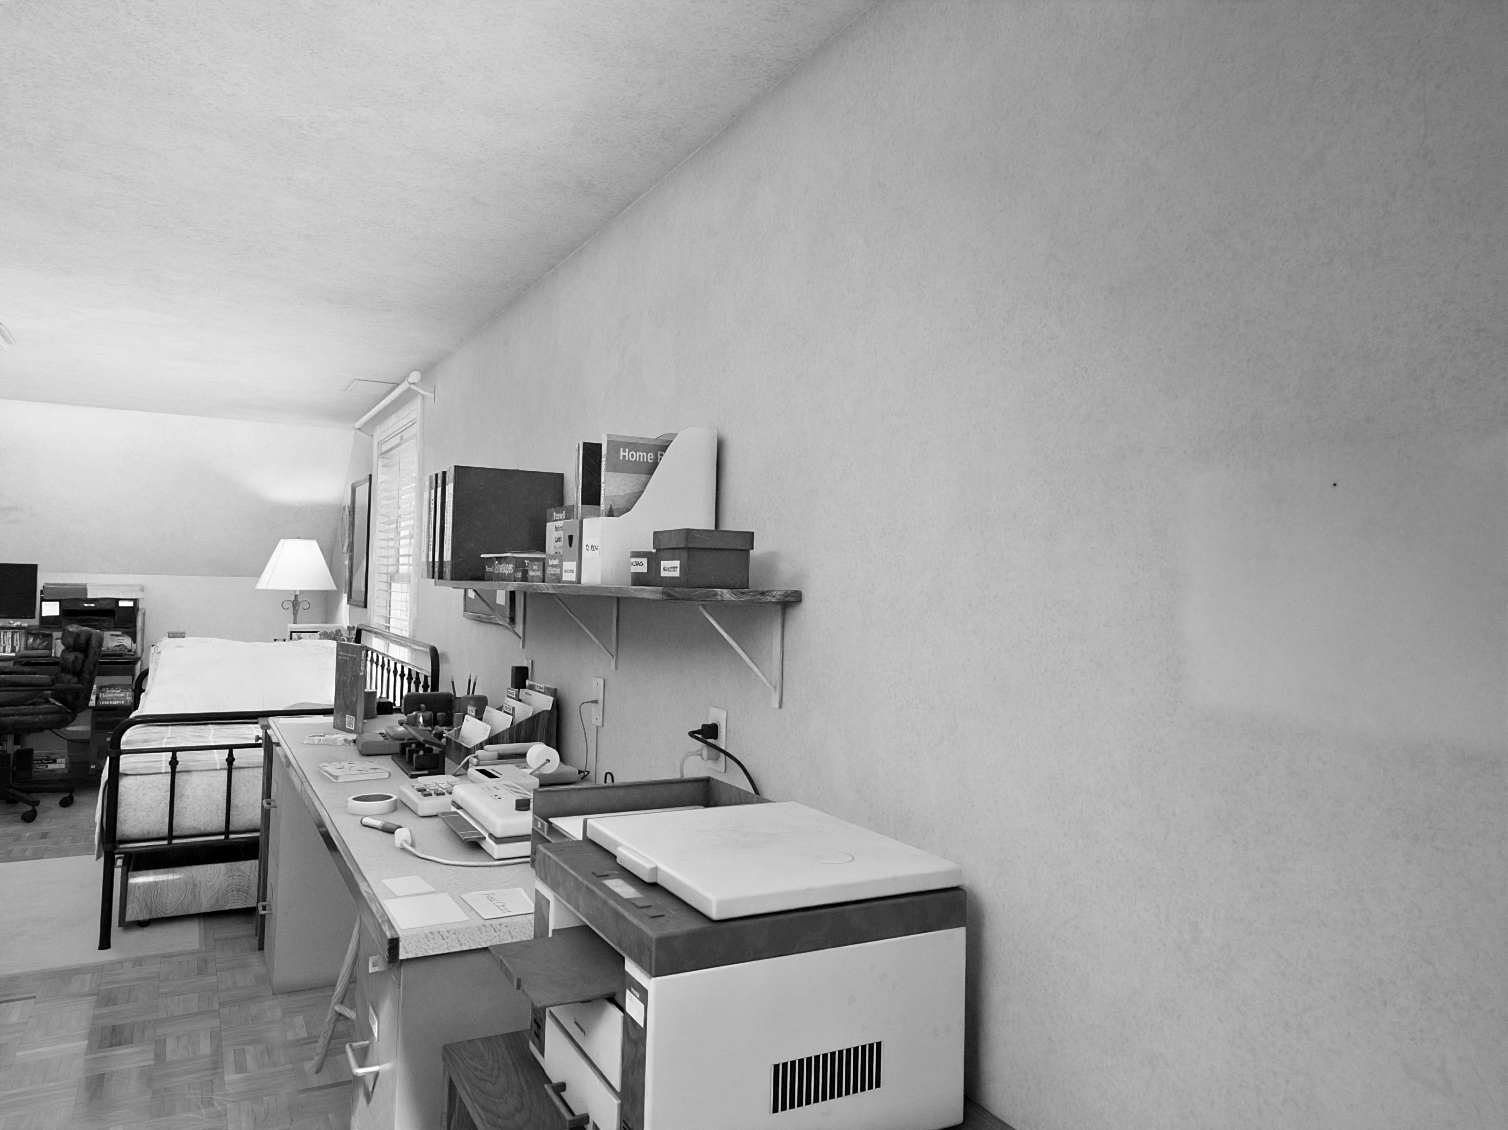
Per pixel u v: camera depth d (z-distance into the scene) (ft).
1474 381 2.753
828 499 5.480
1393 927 2.884
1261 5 3.348
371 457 19.383
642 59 5.909
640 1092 3.474
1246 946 3.269
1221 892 3.351
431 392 14.513
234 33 5.778
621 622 8.020
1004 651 4.264
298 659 16.219
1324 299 3.120
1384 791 2.916
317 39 5.808
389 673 15.936
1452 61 2.838
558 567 7.093
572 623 9.033
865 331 5.235
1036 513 4.132
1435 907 2.792
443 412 13.985
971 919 4.385
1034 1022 4.049
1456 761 2.758
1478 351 2.748
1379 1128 2.904
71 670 17.645
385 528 18.627
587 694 8.632
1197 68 3.550
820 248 5.644
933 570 4.688
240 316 12.117
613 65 5.987
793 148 5.942
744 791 5.914
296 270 10.211
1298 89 3.223
